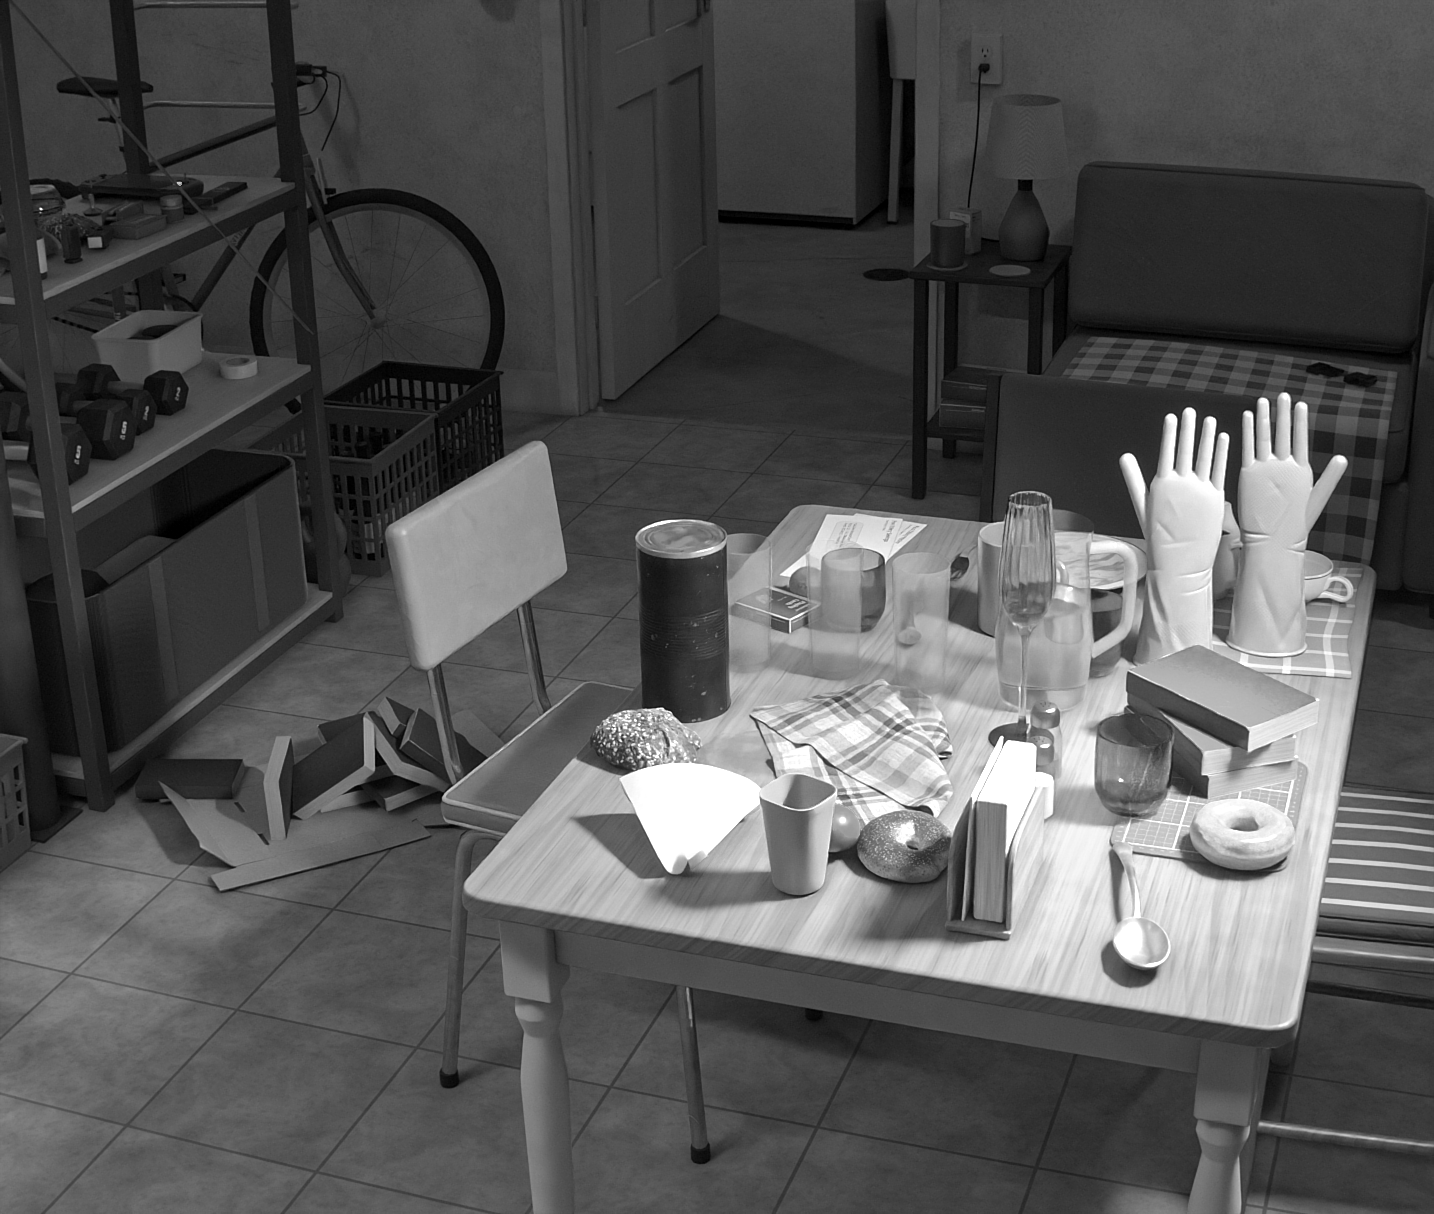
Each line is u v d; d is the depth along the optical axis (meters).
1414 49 4.693
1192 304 4.706
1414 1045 3.044
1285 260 4.621
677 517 5.045
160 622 3.923
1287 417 2.412
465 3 5.417
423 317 5.806
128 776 3.839
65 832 3.714
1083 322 4.820
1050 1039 1.956
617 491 5.215
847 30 7.310
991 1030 1.974
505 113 5.498
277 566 4.309
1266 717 2.185
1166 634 2.454
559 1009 2.145
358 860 3.611
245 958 3.335
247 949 3.359
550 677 4.257
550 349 5.714
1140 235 4.725
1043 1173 2.812
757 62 7.461
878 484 5.220
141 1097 3.001
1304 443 2.418
